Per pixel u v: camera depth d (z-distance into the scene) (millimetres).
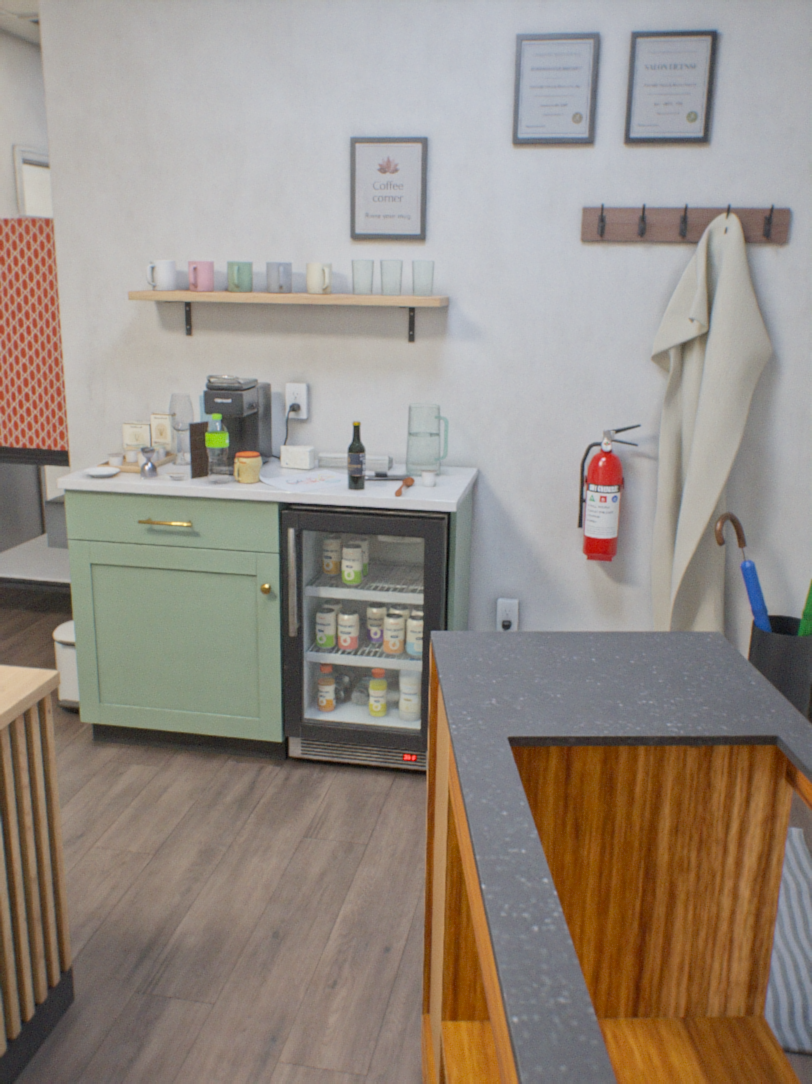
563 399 3267
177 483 3054
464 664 1650
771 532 3250
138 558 3132
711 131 2994
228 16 3165
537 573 3427
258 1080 1991
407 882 2641
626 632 1809
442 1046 1523
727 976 1555
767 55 2918
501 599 3456
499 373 3284
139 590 3167
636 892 1510
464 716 1458
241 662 3164
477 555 3450
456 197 3173
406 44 3090
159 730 3341
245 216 3310
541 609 3456
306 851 2774
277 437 3478
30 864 1967
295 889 2604
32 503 5444
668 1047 1509
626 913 1519
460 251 3212
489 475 3374
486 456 3360
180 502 3059
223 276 3373
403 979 2281
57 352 4053
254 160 3260
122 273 3435
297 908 2527
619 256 3128
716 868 1505
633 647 1737
